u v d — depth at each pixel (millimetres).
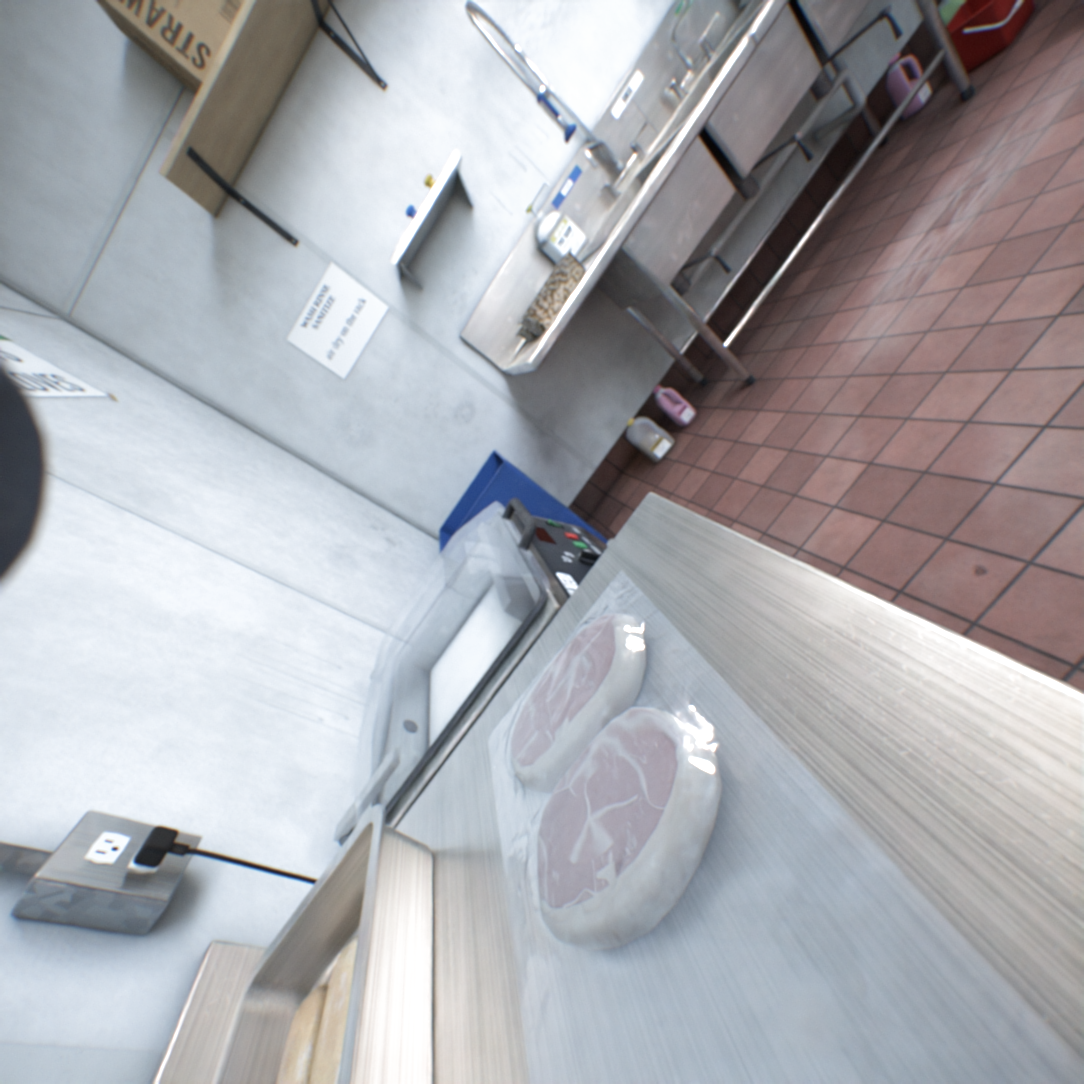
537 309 1720
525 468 2471
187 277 1857
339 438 2196
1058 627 811
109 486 1081
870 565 1148
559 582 646
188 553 1053
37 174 1657
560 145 2017
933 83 2109
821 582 238
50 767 548
